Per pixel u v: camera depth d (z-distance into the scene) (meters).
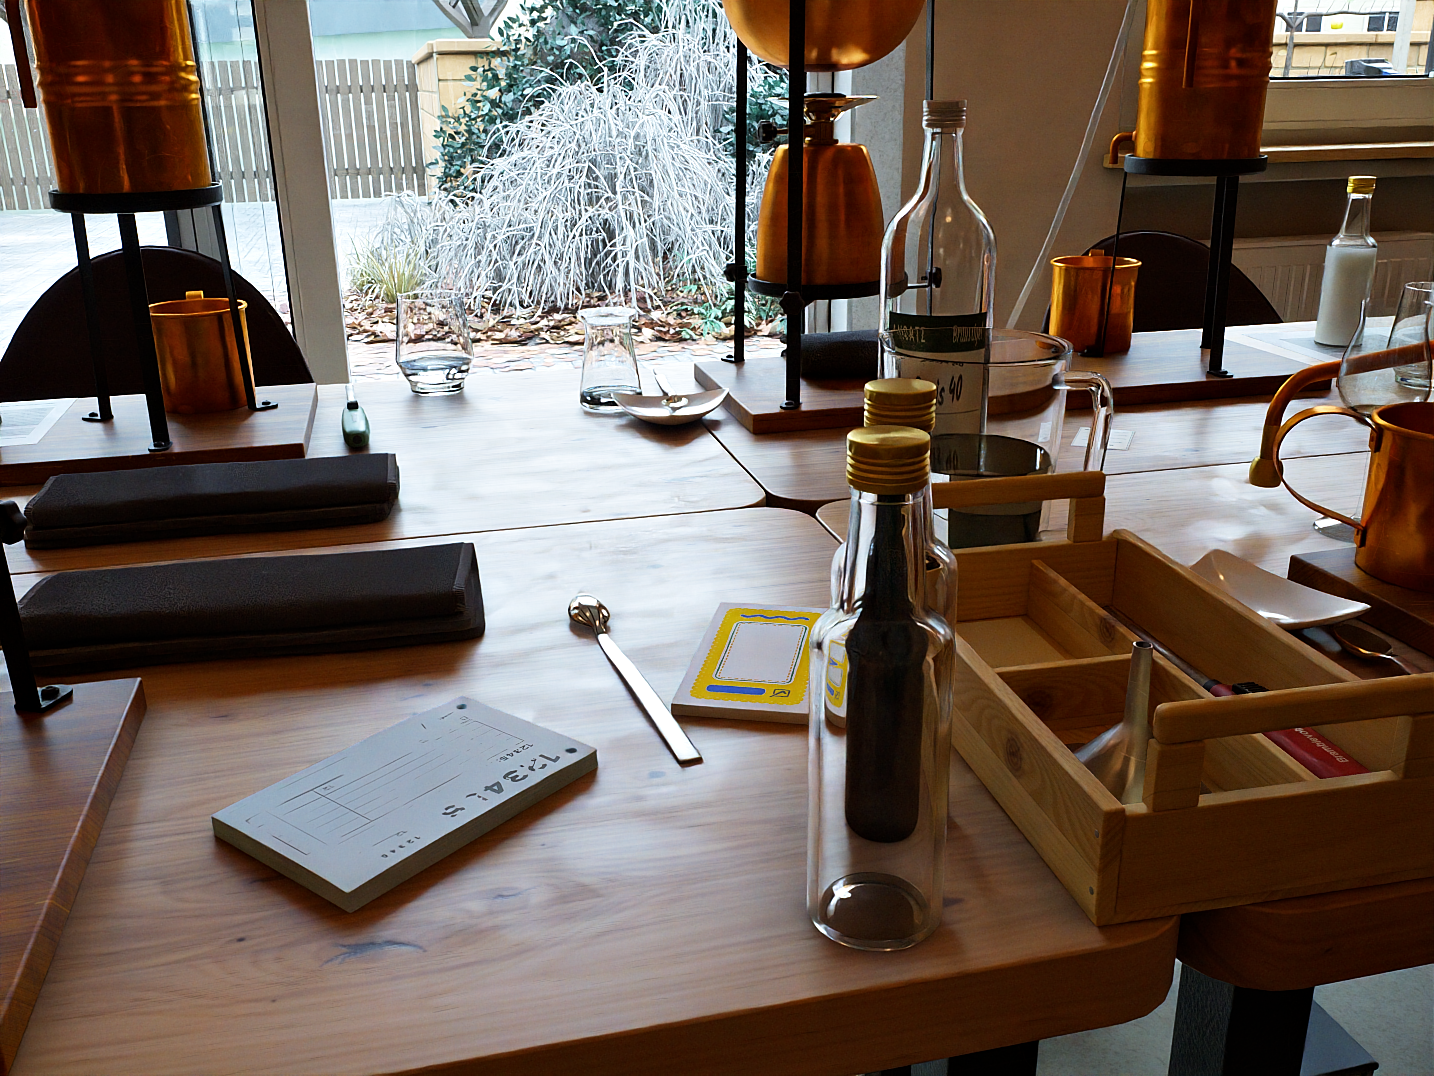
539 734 0.655
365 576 0.807
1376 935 0.538
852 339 1.466
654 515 1.014
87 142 1.084
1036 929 0.515
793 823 0.591
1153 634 0.764
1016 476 0.774
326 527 0.997
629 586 0.872
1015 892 0.539
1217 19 1.270
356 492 0.992
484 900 0.539
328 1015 0.474
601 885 0.548
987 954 0.501
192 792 0.625
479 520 1.008
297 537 0.976
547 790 0.616
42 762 0.614
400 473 1.133
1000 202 2.495
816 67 1.240
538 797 0.611
